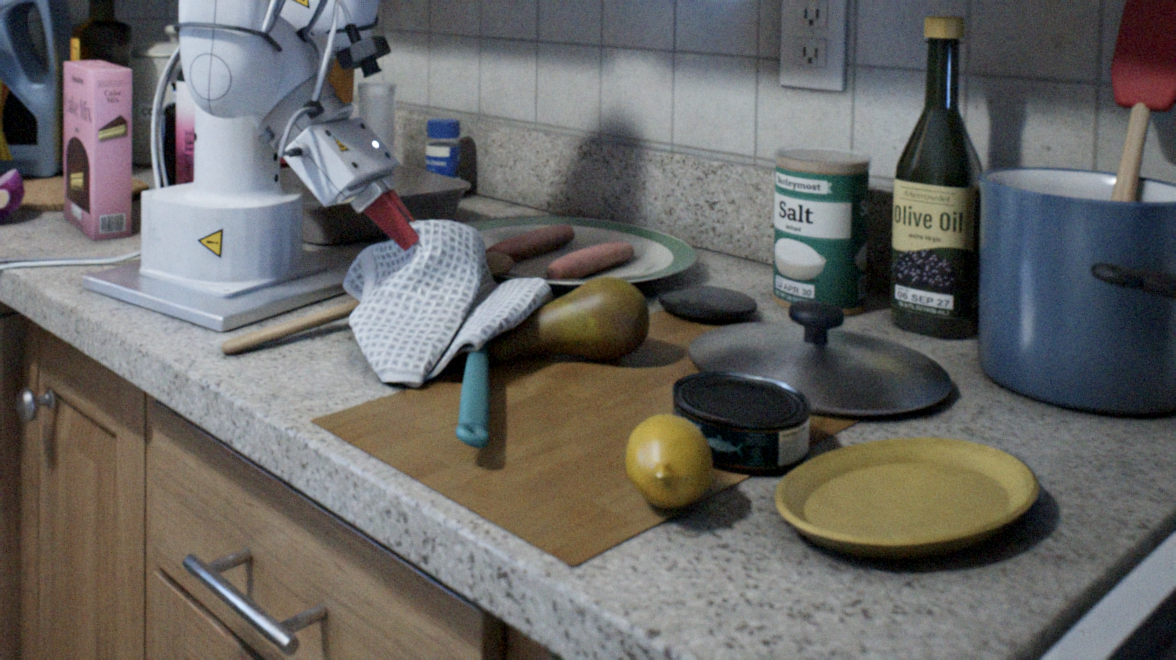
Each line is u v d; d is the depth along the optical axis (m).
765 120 1.170
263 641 0.815
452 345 0.835
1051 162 0.962
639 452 0.613
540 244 1.157
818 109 1.125
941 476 0.662
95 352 0.954
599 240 1.210
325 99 0.902
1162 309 0.766
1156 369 0.768
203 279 0.998
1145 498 0.657
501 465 0.677
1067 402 0.780
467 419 0.686
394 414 0.751
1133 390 0.767
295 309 0.983
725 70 1.206
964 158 0.927
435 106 1.572
